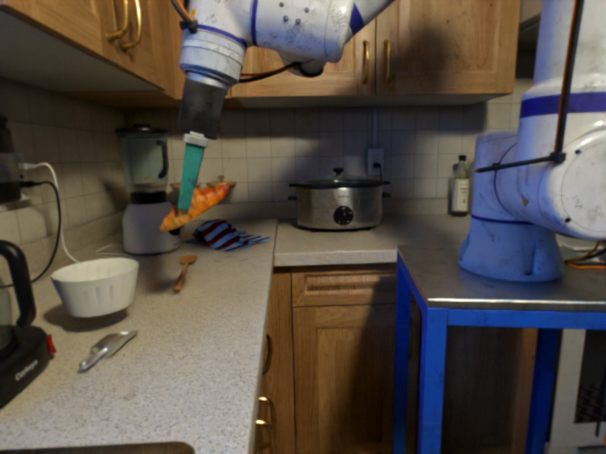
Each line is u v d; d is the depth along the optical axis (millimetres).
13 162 451
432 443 689
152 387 470
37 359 487
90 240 1250
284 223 1569
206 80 567
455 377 1240
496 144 716
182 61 564
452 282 718
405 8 1284
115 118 1495
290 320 1173
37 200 1013
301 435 1251
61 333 620
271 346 779
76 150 1209
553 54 545
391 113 1652
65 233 1110
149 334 611
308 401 1229
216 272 929
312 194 1334
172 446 368
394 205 1712
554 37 542
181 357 539
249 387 466
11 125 924
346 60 1306
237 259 1041
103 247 1139
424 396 673
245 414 417
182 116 546
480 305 632
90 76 924
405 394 1061
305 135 1652
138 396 452
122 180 1543
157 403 439
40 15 557
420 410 700
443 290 678
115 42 805
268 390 1214
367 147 1674
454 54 1316
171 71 1275
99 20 737
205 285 837
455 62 1323
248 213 1688
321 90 1316
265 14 539
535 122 563
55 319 675
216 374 495
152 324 647
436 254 915
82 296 573
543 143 554
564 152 506
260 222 1604
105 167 1401
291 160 1669
